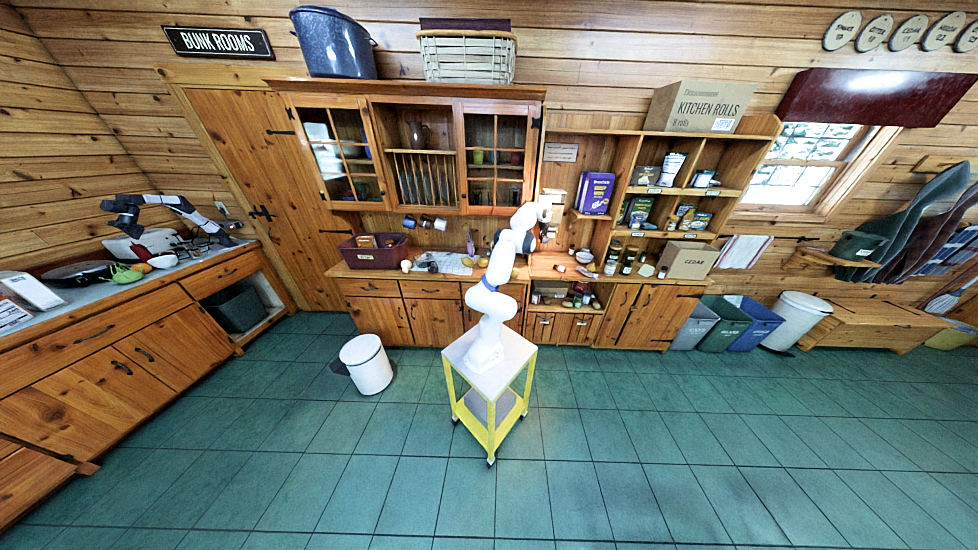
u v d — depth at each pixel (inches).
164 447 52.48
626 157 55.37
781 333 79.88
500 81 44.19
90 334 46.69
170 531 41.45
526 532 42.78
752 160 53.79
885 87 50.82
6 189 48.42
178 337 59.50
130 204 51.80
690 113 48.37
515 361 41.95
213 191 69.44
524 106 45.99
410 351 78.88
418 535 42.04
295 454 52.14
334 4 47.58
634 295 65.95
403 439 55.48
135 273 53.29
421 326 71.63
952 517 46.52
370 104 46.83
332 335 84.12
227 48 50.95
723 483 50.11
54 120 53.28
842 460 54.66
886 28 47.86
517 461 52.36
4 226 48.34
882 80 50.24
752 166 53.74
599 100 55.75
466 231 74.64
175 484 47.02
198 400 61.99
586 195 59.72
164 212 71.05
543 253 75.90
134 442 53.13
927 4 46.36
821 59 51.11
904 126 54.96
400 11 47.99
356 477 48.94
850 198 66.90
